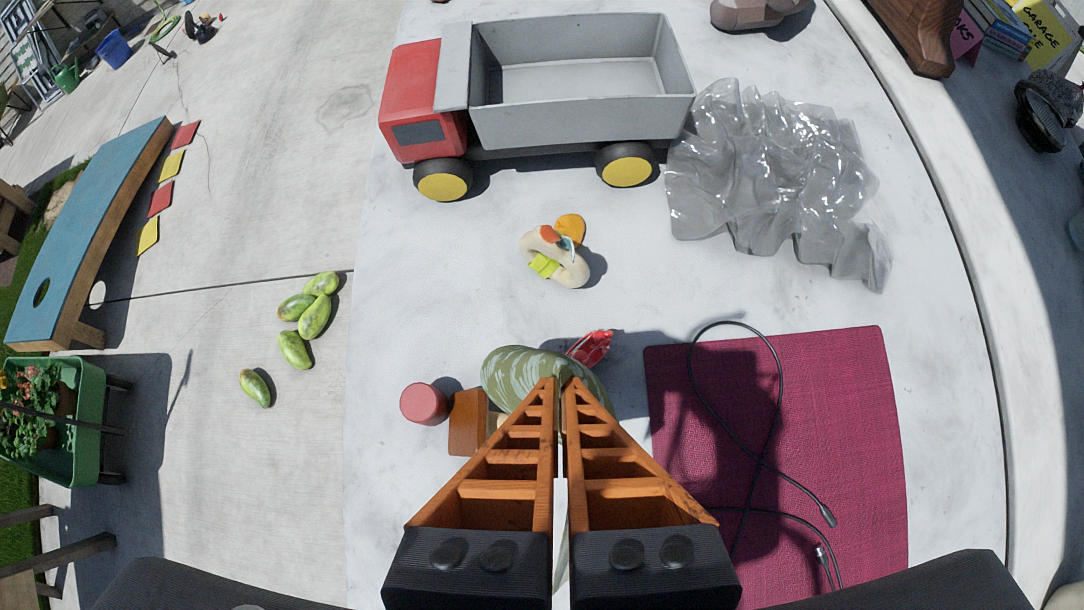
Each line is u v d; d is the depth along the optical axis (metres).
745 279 0.418
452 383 0.406
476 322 0.425
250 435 1.143
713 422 0.374
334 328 1.236
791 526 0.334
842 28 0.551
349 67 1.635
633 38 0.412
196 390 1.203
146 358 1.259
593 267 0.434
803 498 0.341
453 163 0.420
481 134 0.384
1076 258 0.378
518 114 0.360
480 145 0.427
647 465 0.075
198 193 1.490
